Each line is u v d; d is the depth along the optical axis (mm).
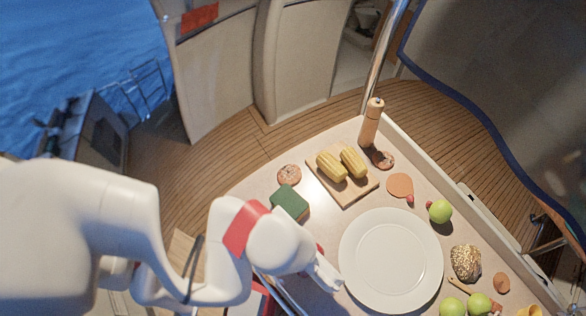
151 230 74
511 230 2151
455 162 2128
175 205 799
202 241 164
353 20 2117
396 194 641
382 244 570
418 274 587
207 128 1016
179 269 348
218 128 1119
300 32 882
